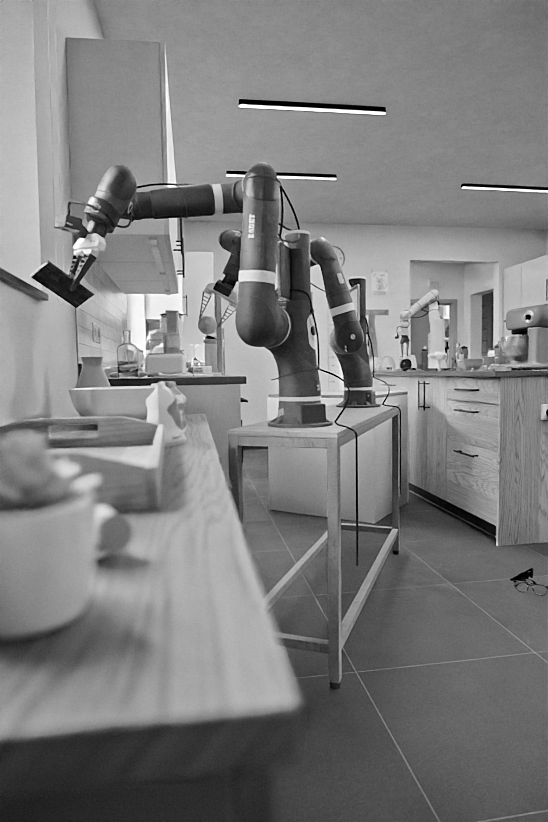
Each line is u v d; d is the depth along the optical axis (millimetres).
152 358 3064
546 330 2922
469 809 1147
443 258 6916
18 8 1502
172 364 3075
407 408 3839
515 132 4126
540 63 3170
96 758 209
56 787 208
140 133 2000
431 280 9121
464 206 6035
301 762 1306
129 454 868
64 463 313
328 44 2972
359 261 6764
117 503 534
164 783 226
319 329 6754
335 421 1737
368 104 3669
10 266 1551
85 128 1971
